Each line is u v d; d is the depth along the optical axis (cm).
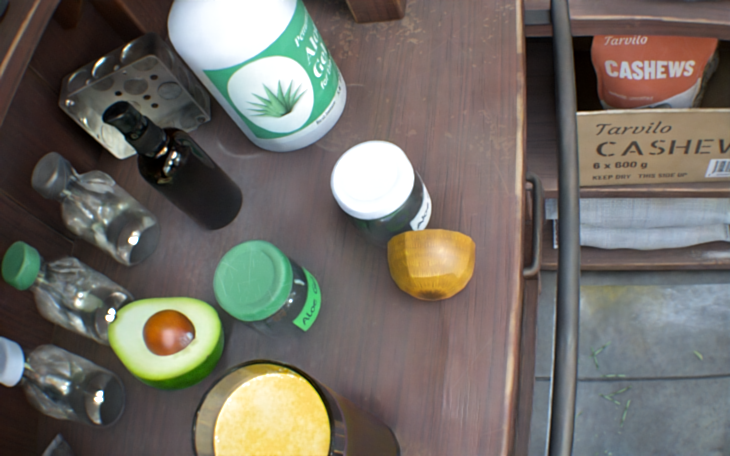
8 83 30.2
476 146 45.6
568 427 36.6
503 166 44.3
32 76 46.2
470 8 51.3
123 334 41.8
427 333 40.7
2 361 34.1
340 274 44.2
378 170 39.7
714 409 109.5
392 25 52.8
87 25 52.6
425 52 50.5
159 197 51.8
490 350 39.1
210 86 42.7
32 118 46.7
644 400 115.2
